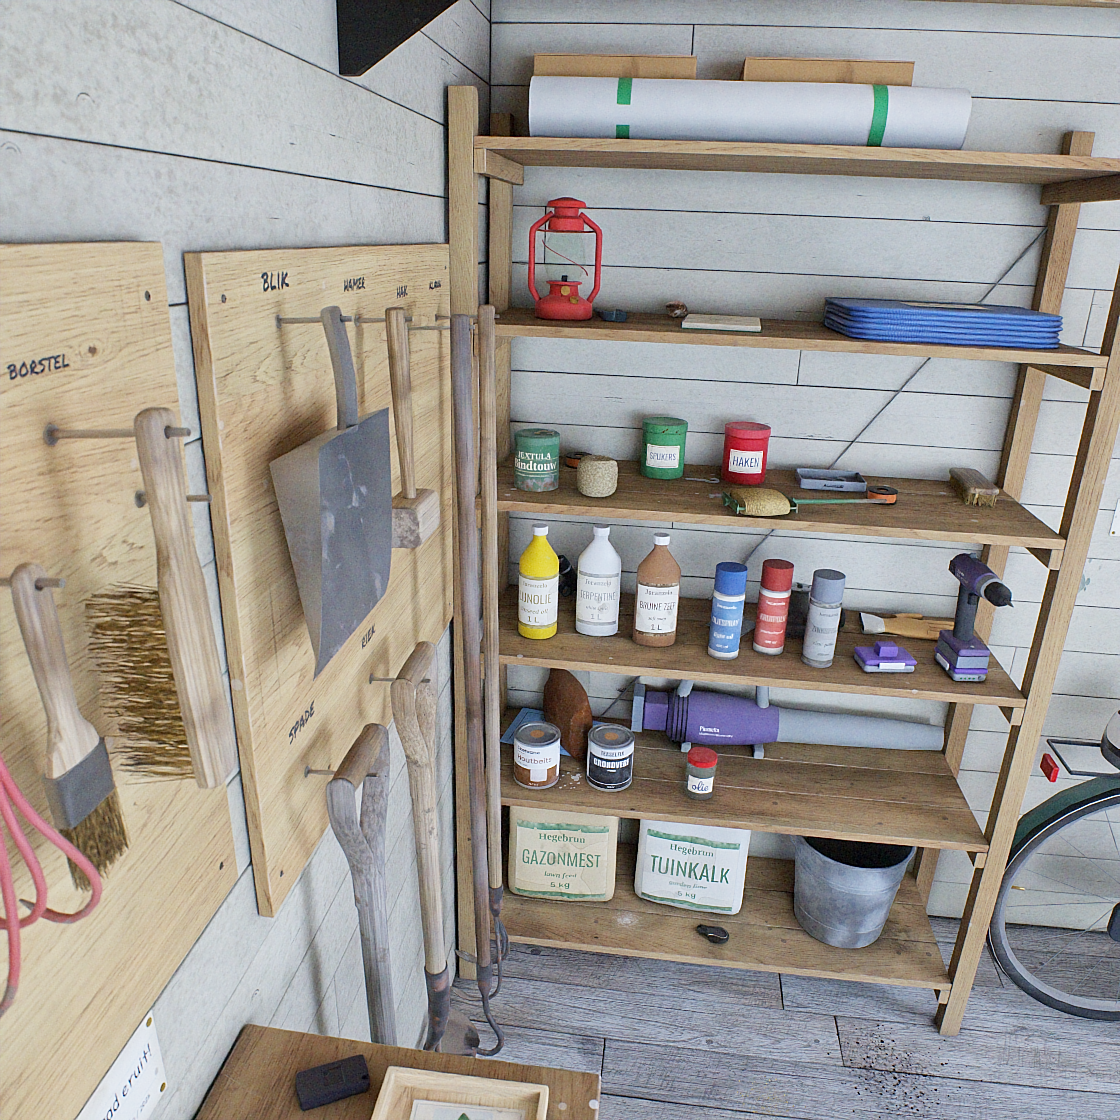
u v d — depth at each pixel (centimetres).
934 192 179.9
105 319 61.6
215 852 84.0
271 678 94.2
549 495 177.8
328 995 125.1
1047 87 170.6
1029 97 171.7
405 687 120.2
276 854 98.6
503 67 182.3
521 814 216.5
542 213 191.5
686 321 166.7
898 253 184.9
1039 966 226.0
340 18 102.0
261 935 100.6
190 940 80.1
